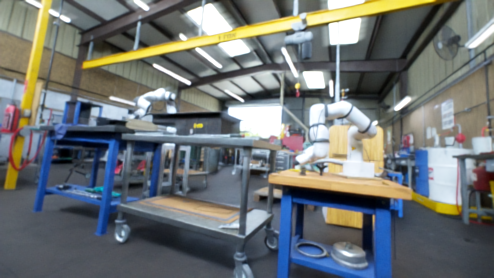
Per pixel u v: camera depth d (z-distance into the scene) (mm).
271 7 6085
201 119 1511
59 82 6656
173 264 1227
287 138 8560
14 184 2791
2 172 4044
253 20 6843
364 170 1075
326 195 958
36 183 3172
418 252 1644
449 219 2773
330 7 5731
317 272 1247
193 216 1336
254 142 1103
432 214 2984
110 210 1628
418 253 1626
